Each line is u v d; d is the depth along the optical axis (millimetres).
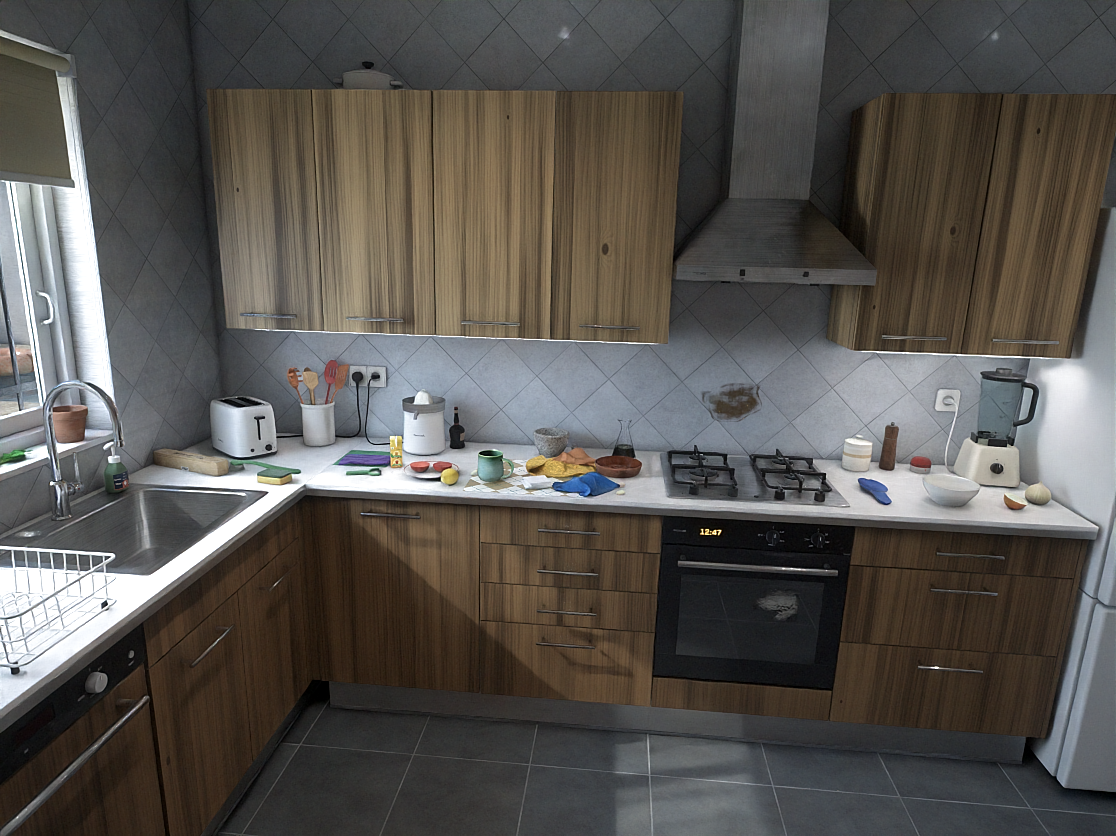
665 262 2398
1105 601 2191
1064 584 2285
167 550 2333
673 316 2771
